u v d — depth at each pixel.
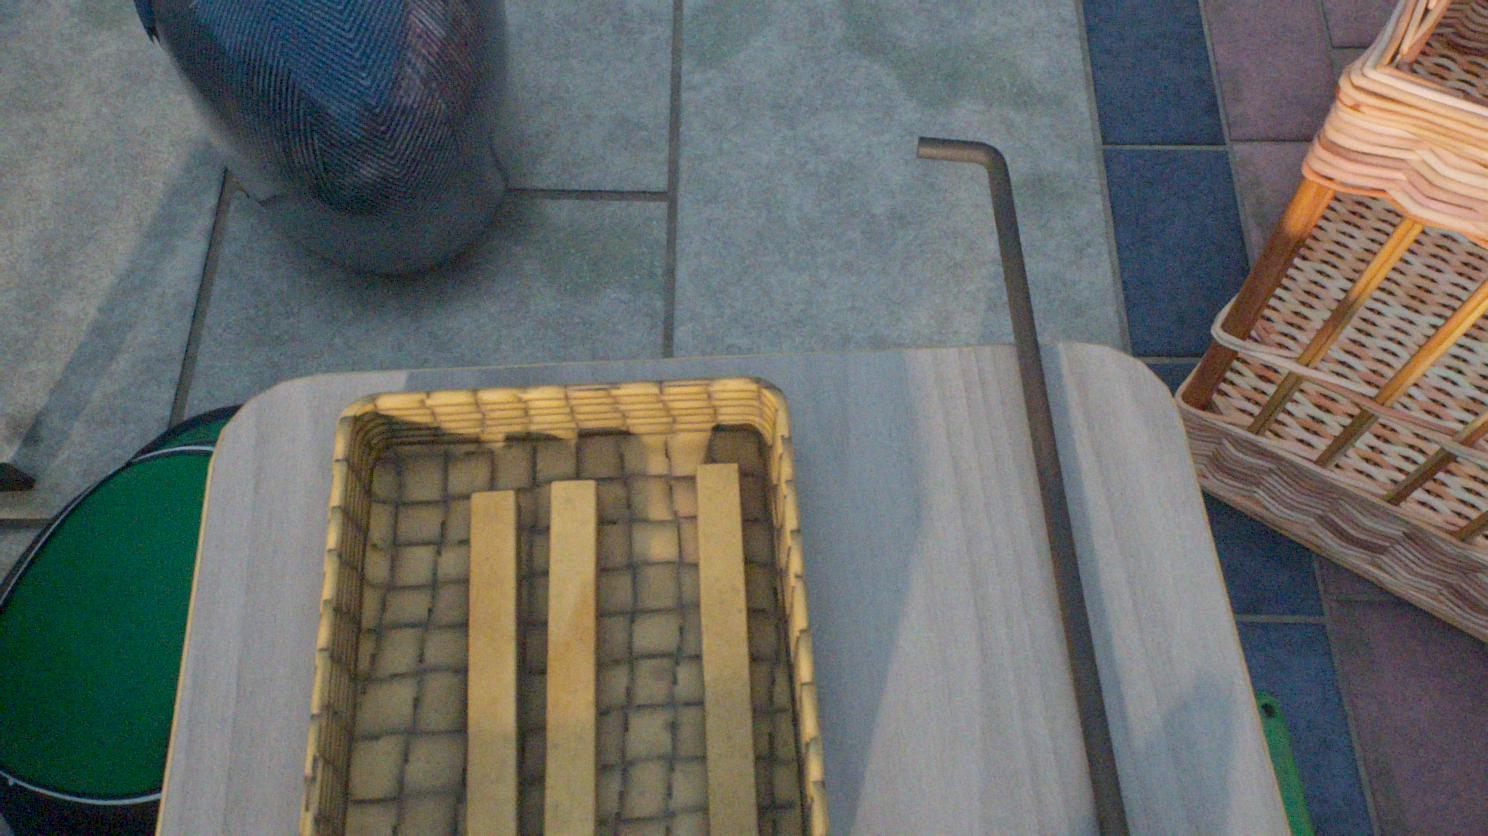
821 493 0.548
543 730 0.496
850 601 0.527
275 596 0.523
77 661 0.769
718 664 0.495
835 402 0.568
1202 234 1.127
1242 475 0.967
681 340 1.069
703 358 0.577
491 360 1.057
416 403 0.515
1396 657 0.966
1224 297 1.099
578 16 1.221
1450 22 1.197
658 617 0.517
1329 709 0.946
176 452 0.890
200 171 1.130
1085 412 0.569
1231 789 0.499
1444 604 0.958
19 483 0.978
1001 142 1.169
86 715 0.765
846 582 0.531
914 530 0.542
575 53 1.201
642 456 0.549
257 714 0.502
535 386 0.517
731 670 0.494
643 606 0.519
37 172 1.124
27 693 0.768
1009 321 1.084
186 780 0.491
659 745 0.495
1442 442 0.808
